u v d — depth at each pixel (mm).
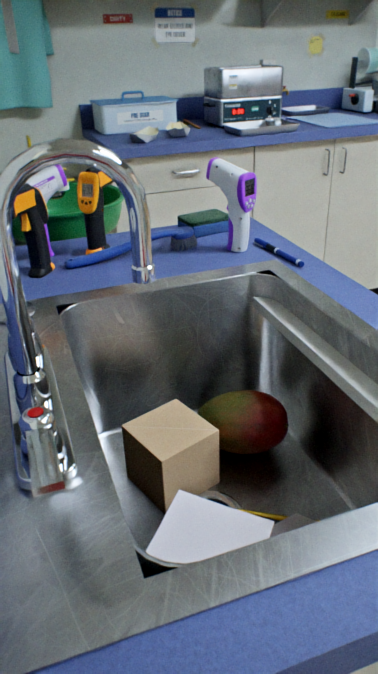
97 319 832
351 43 2731
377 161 2419
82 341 833
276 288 882
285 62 2660
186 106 2573
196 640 353
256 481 809
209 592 380
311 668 347
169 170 2115
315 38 2655
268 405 816
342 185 2413
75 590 385
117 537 425
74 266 933
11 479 484
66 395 597
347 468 762
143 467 762
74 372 638
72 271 928
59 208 1340
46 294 846
